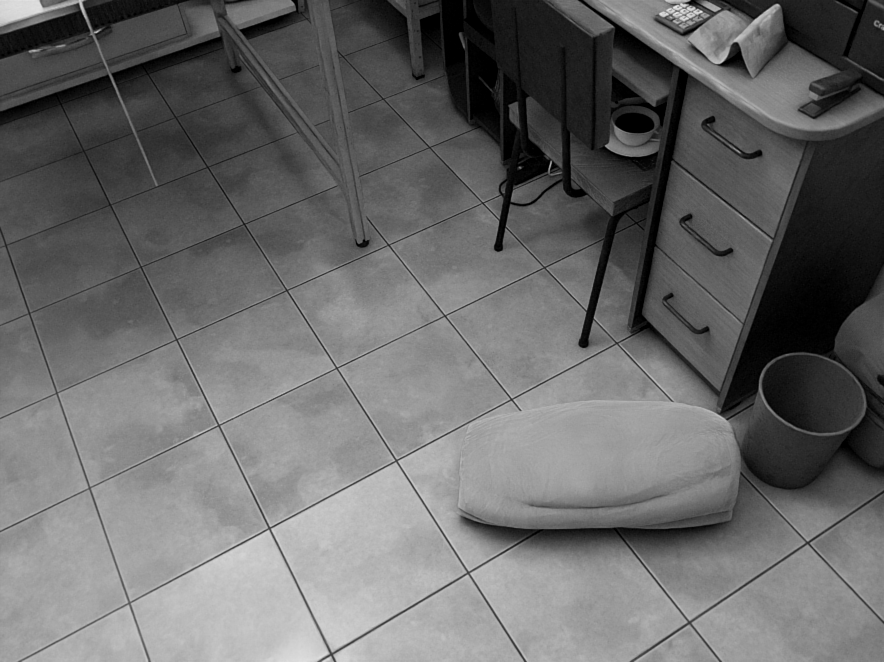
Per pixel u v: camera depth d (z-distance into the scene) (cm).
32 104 293.9
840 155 140.5
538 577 172.3
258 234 244.0
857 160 145.0
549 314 217.9
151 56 297.6
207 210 252.1
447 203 248.0
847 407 173.2
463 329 216.3
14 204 259.2
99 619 171.9
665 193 175.5
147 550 181.3
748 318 168.8
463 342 213.5
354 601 171.3
